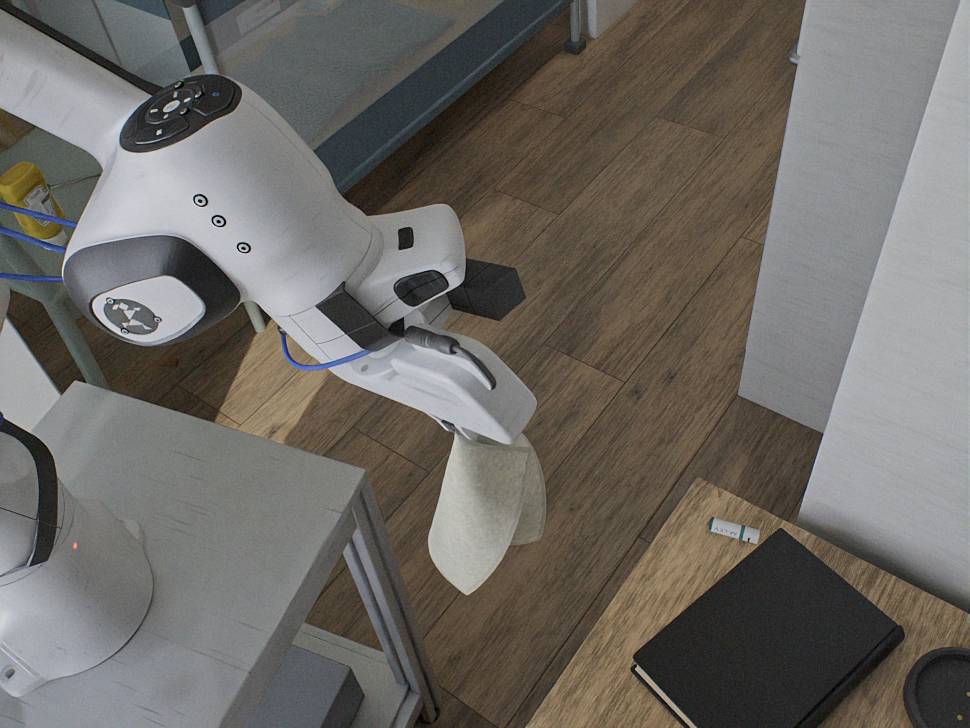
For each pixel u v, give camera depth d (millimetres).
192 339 2035
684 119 2387
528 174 2300
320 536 910
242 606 869
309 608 915
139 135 491
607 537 1619
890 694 796
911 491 810
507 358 1912
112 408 1046
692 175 2238
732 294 1969
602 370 1866
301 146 527
